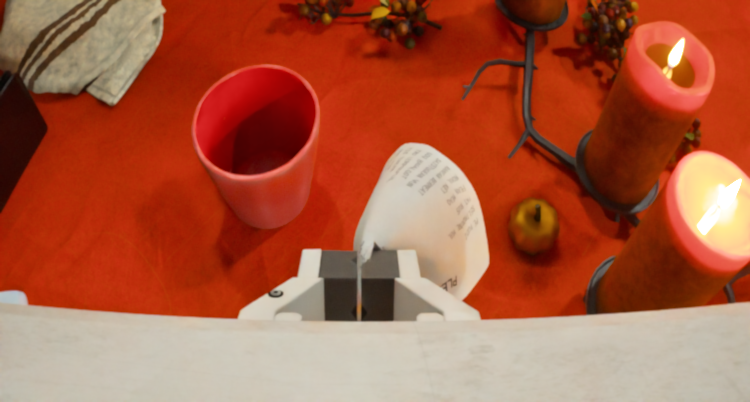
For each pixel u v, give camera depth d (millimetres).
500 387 86
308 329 100
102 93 573
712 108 597
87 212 507
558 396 83
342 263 142
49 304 459
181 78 592
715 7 700
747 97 612
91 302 462
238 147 516
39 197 514
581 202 526
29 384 79
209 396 82
